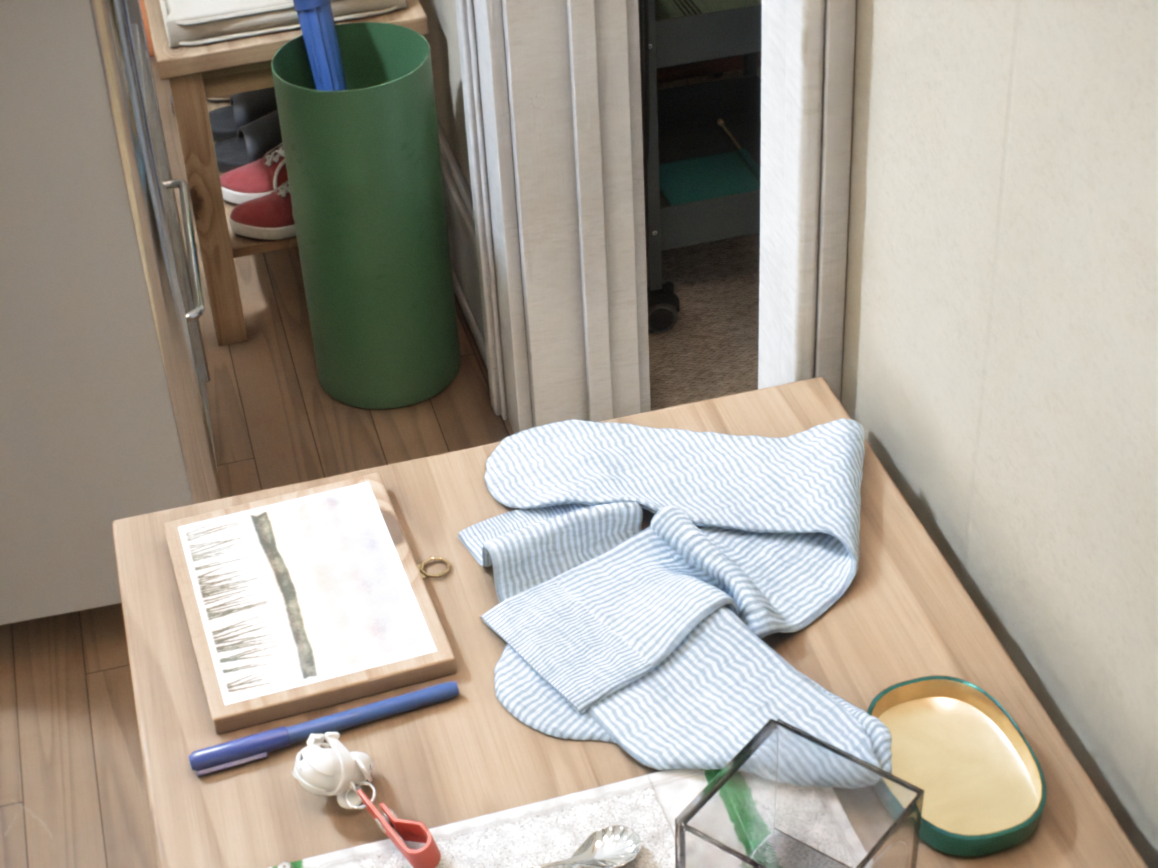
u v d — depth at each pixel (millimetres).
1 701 2122
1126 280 829
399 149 2325
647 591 1013
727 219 2616
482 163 2278
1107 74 807
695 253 2829
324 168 2326
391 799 920
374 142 2303
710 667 964
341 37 2422
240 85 2479
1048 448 945
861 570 1040
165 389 1965
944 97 982
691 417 1160
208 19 2408
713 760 911
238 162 2787
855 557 1028
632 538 1053
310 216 2388
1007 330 965
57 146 1776
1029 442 966
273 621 1010
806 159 1125
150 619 1033
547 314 2329
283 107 2317
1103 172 830
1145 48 770
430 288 2469
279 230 2632
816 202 1145
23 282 1852
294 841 900
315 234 2401
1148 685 885
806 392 1176
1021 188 915
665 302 2628
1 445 1956
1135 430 849
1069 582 951
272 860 891
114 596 2109
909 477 1148
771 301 1286
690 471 1111
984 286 983
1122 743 924
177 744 956
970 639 991
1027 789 901
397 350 2489
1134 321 830
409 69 2428
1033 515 979
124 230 1846
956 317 1027
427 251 2436
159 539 1089
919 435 1118
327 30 2363
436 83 2667
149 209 1833
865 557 1048
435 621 1005
